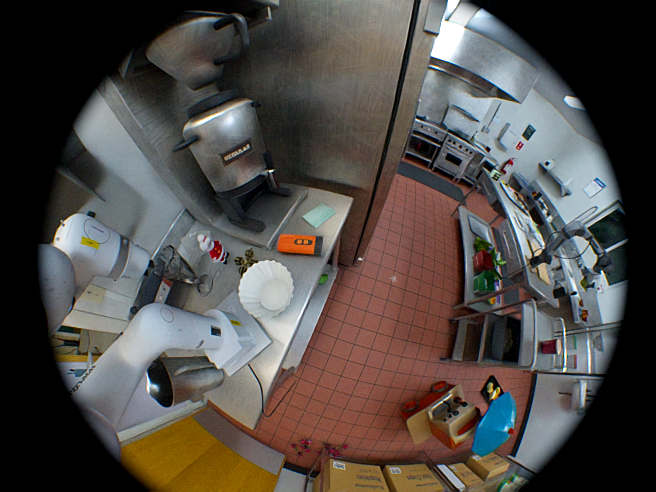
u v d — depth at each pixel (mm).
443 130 1498
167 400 121
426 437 553
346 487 275
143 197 254
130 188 188
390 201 1835
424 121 1566
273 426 786
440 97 1286
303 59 165
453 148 1647
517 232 594
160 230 381
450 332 1168
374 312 1280
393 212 1754
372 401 936
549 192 876
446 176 2316
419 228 1670
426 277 1415
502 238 746
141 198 247
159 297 326
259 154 317
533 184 1244
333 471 414
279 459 543
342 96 264
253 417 256
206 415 624
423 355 1097
